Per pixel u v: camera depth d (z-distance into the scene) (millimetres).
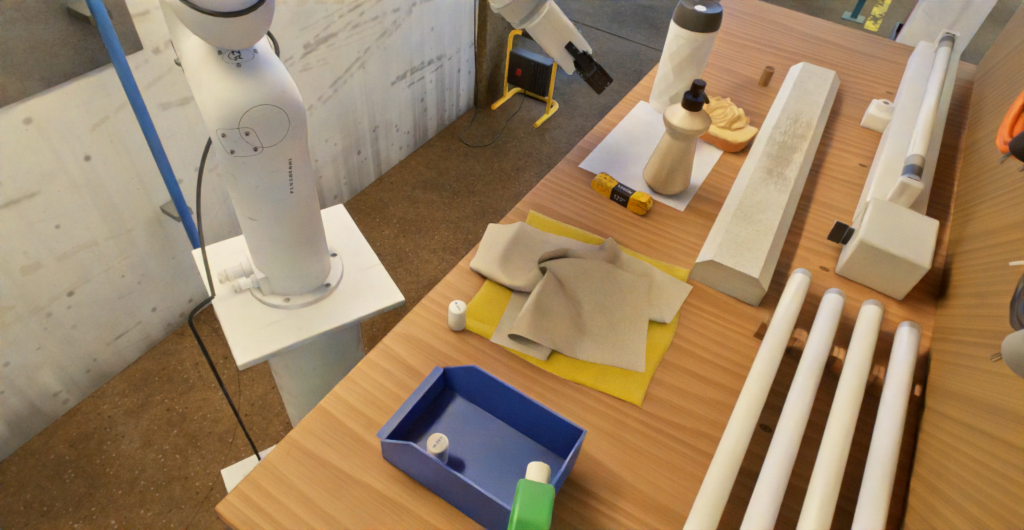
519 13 807
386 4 1870
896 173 926
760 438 649
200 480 1450
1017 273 626
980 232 785
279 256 715
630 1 3525
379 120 2109
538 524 359
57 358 1448
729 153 1007
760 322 738
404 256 2002
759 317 766
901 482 626
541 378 679
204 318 1772
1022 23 1117
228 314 755
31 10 1077
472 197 2231
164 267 1598
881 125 1076
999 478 477
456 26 2251
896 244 774
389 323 1810
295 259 727
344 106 1919
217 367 1664
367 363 676
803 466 630
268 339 735
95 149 1296
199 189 762
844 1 3765
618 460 619
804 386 650
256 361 719
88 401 1567
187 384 1622
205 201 1615
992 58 1201
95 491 1414
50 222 1285
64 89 1189
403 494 579
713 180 953
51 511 1377
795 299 736
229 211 1704
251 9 510
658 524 578
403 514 566
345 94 1897
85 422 1528
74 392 1534
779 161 921
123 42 1239
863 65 1262
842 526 590
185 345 1704
